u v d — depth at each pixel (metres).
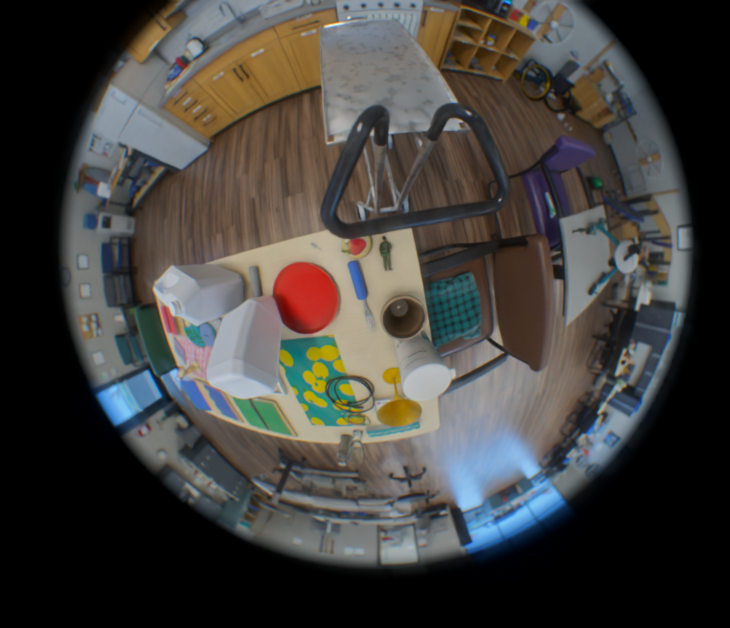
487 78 1.316
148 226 1.254
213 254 1.243
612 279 1.231
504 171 0.261
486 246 0.607
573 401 1.138
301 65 0.913
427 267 0.585
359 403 0.487
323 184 1.263
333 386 0.489
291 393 0.487
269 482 0.677
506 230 1.253
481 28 0.627
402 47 0.363
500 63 1.123
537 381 1.191
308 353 0.494
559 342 1.209
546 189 0.789
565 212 0.790
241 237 1.248
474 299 0.741
